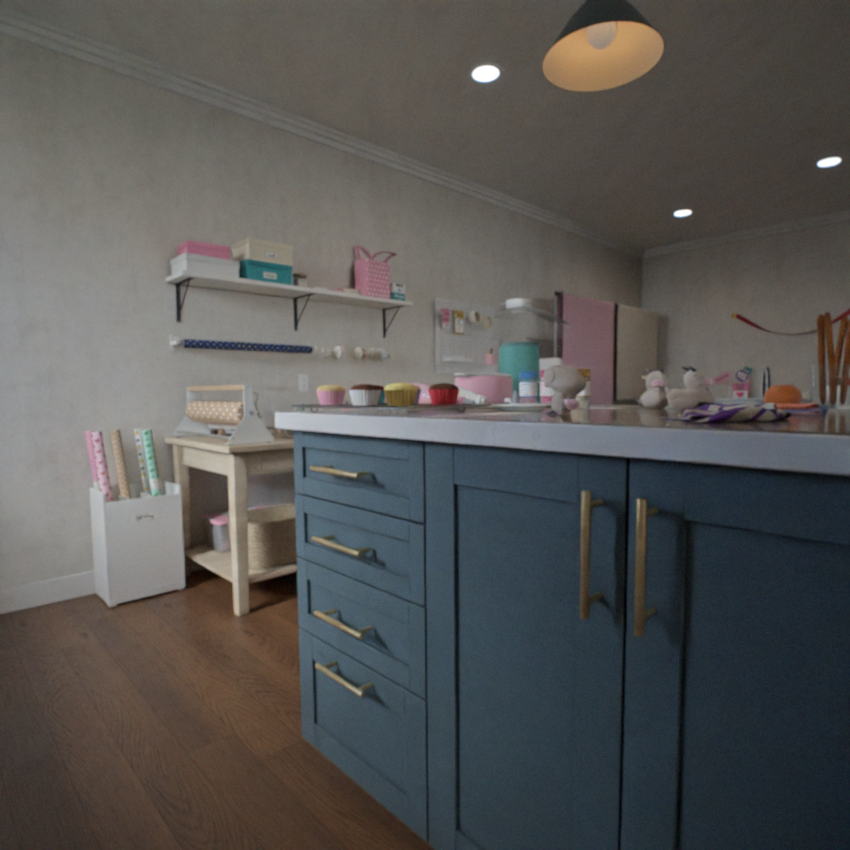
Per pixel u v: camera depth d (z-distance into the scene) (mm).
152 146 2736
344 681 1131
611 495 719
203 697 1722
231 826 1201
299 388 3373
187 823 1209
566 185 4359
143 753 1450
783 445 547
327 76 2815
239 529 2336
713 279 5895
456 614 947
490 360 4489
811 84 2898
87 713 1634
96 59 2528
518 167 4000
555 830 821
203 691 1758
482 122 3321
